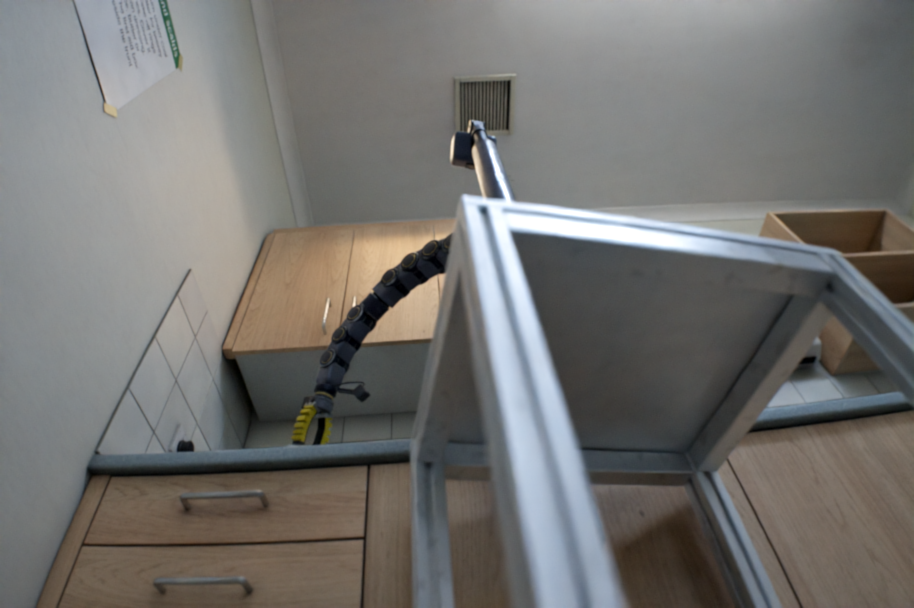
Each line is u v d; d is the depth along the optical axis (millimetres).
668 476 762
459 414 702
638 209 2638
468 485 842
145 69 1126
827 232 2142
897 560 694
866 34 2152
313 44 2080
